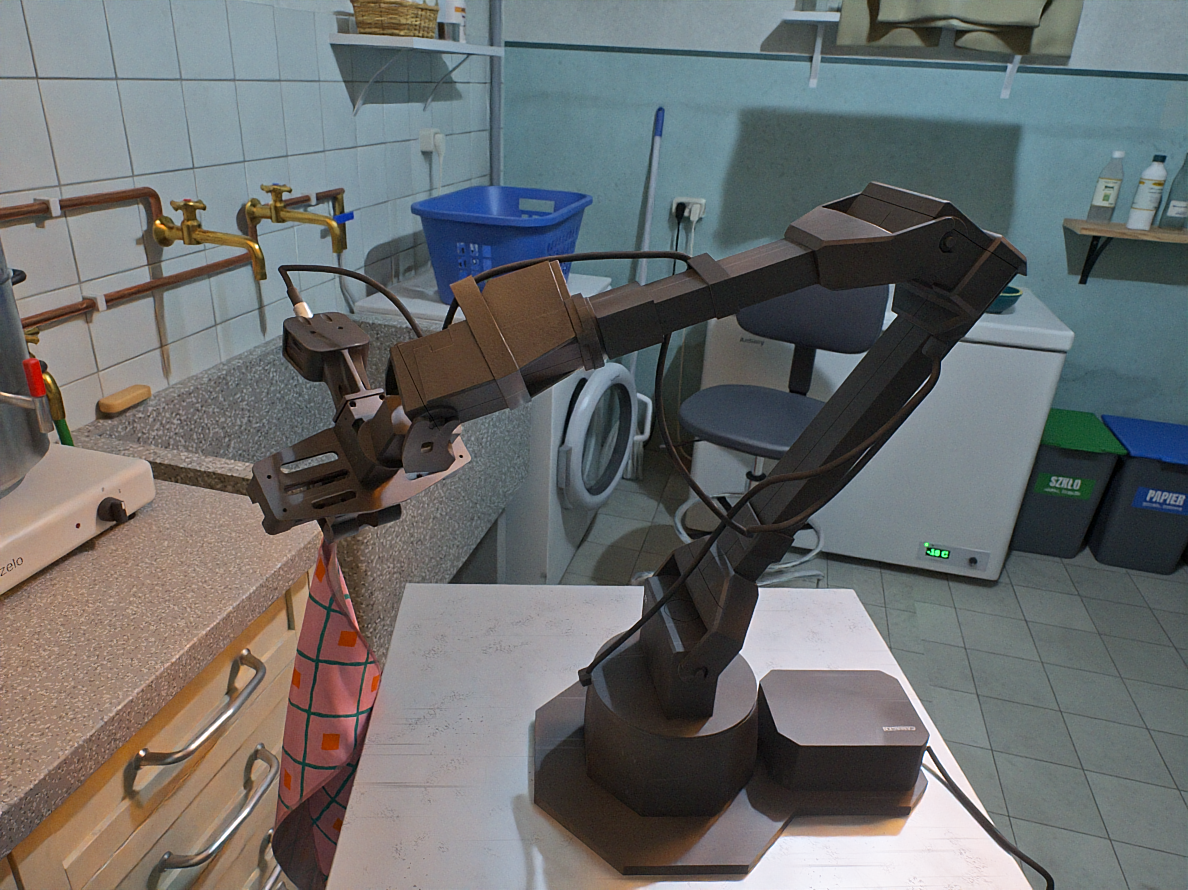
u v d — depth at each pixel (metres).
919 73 2.645
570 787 0.598
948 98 2.652
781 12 2.677
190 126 1.515
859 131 2.754
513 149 3.070
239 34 1.604
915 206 0.462
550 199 2.450
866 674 0.662
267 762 0.979
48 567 0.881
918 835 0.586
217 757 0.916
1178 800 1.841
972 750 1.949
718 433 1.934
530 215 2.476
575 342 0.466
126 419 1.413
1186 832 1.761
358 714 0.669
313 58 1.849
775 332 2.178
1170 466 2.563
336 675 0.654
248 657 0.927
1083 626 2.431
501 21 2.890
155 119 1.432
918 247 0.442
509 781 0.612
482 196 2.453
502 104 3.002
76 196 1.280
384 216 2.273
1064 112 2.587
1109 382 2.861
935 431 2.423
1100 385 2.872
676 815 0.579
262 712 0.992
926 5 1.875
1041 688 2.166
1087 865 1.672
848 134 2.766
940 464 2.457
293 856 0.776
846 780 0.604
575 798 0.589
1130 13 2.449
